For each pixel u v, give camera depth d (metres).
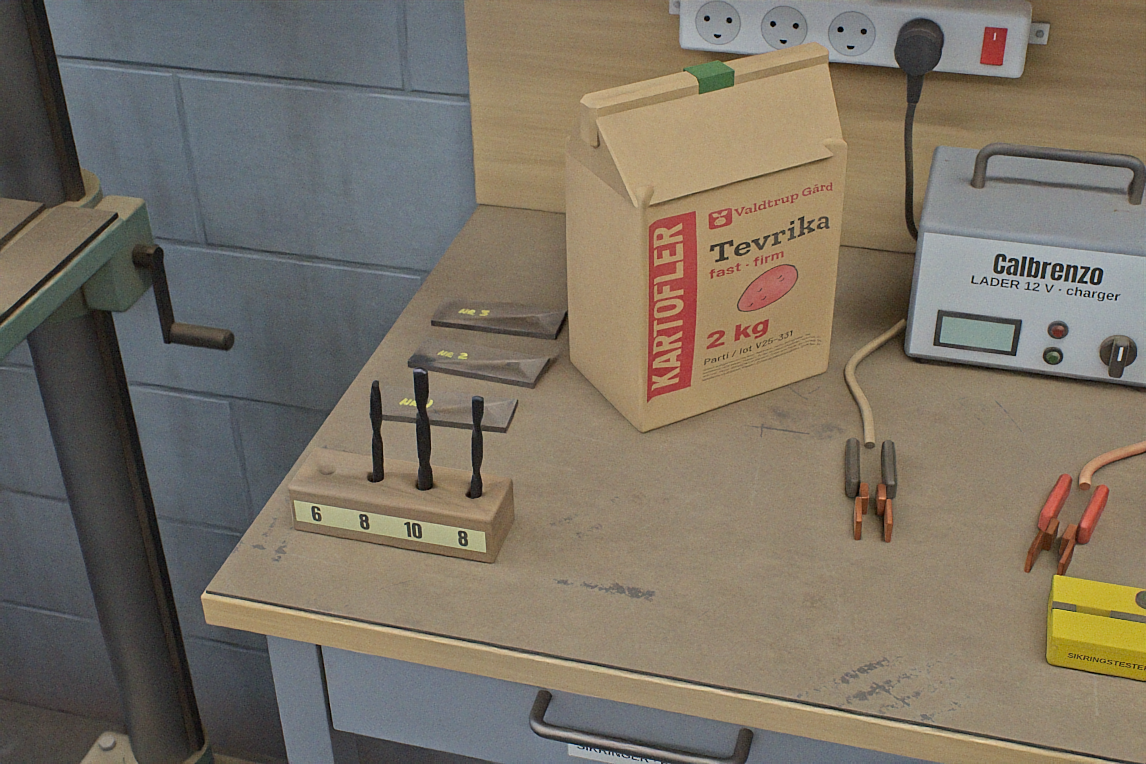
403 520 1.041
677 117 1.081
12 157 1.396
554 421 1.183
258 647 1.970
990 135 1.311
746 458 1.139
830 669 0.955
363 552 1.056
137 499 1.643
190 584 1.939
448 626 0.993
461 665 0.995
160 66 1.525
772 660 0.962
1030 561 1.021
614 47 1.360
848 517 1.079
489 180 1.470
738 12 1.270
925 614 0.995
